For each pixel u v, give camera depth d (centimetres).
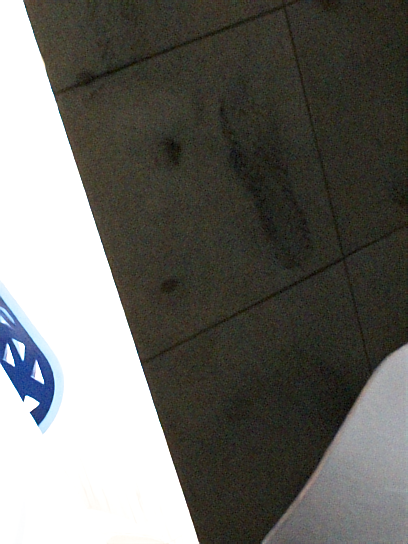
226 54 153.6
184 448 162.6
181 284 156.8
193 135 153.2
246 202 160.1
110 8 143.0
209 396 163.2
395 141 172.8
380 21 166.8
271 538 8.8
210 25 151.3
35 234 45.5
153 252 153.4
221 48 152.9
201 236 157.1
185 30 149.4
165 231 153.8
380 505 8.8
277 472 172.9
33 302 46.1
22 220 45.1
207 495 166.5
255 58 156.2
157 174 151.4
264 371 167.7
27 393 35.8
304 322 170.1
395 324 180.3
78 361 47.7
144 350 155.7
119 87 145.8
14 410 16.6
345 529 8.7
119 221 149.6
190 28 149.7
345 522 8.8
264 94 158.2
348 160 168.6
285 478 174.1
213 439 165.1
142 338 155.1
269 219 162.8
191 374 160.7
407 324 181.7
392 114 171.5
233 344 163.7
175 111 151.0
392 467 9.2
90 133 144.9
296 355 170.5
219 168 156.5
